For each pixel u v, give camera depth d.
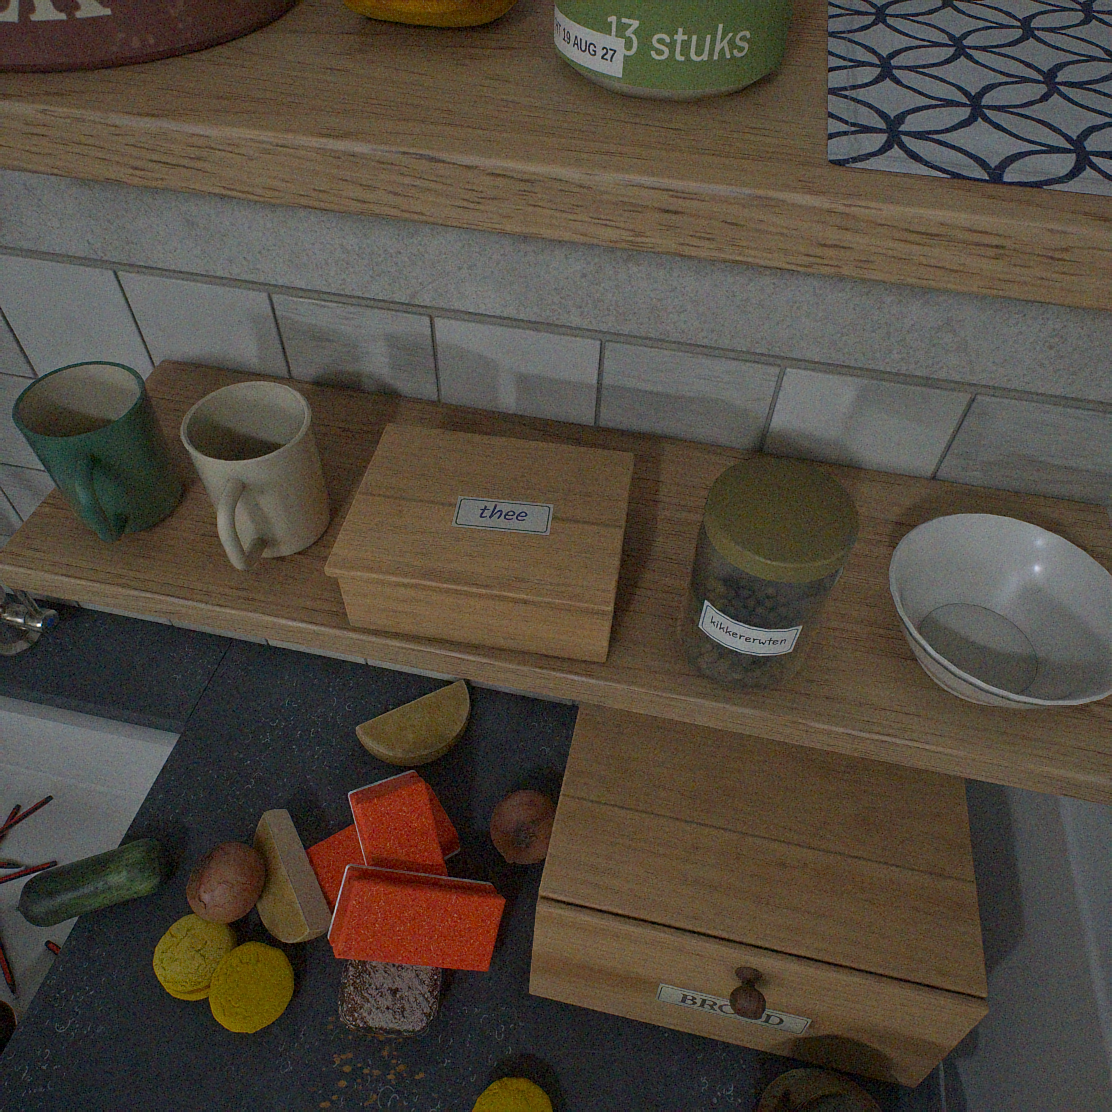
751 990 0.664
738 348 0.616
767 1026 0.740
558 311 0.626
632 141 0.305
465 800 0.950
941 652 0.540
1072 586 0.533
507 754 0.988
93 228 0.660
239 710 1.019
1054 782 0.503
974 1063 0.765
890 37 0.375
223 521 0.509
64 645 1.076
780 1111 0.667
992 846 0.805
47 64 0.332
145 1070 0.775
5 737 1.124
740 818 0.744
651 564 0.593
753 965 0.678
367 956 0.754
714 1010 0.742
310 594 0.570
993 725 0.514
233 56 0.350
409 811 0.816
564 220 0.304
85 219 0.655
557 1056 0.788
